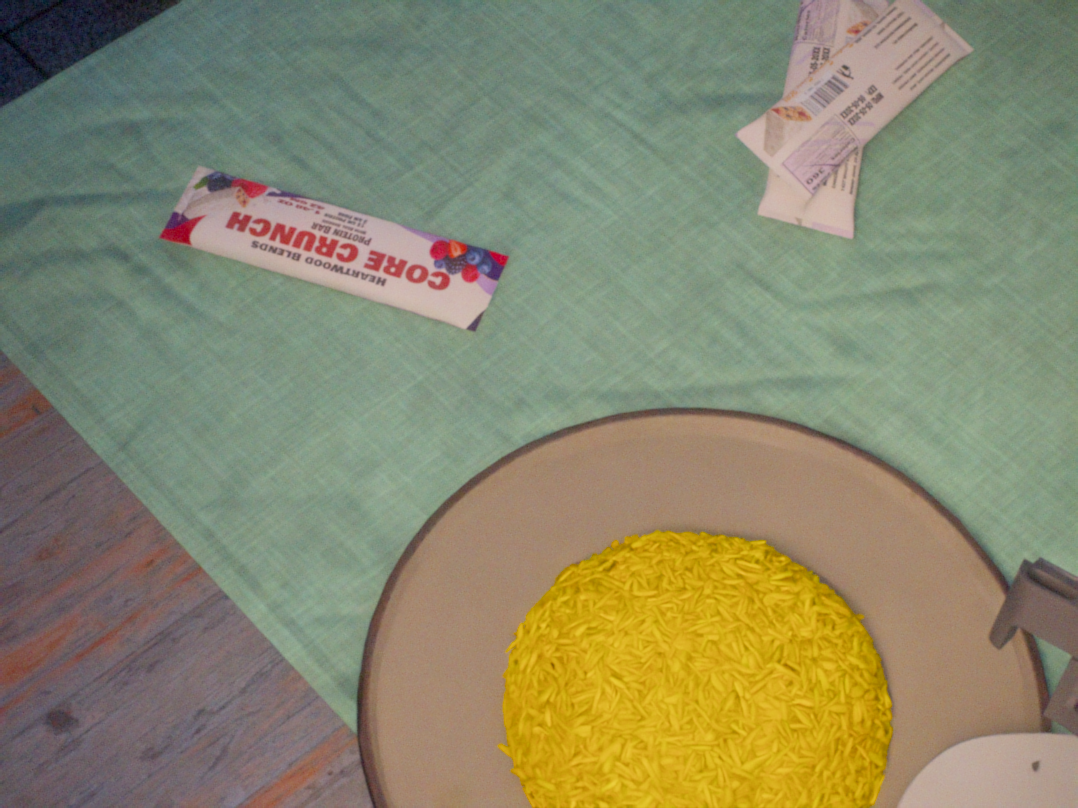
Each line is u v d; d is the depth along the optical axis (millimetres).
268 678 914
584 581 895
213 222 1021
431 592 926
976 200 1058
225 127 1071
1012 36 1116
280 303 1015
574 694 860
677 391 995
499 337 1008
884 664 913
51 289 1016
